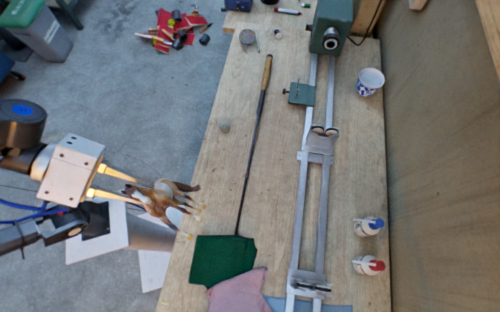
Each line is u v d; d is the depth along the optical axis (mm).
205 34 2051
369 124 879
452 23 589
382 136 860
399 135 770
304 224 740
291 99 880
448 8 613
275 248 713
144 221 958
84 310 1325
